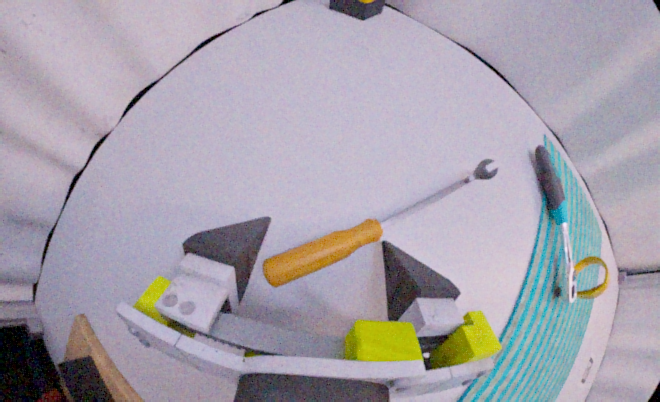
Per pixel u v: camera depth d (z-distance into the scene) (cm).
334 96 17.5
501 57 20.5
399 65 19.7
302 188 14.7
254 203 14.2
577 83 11.2
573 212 15.5
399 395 5.3
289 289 12.7
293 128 16.2
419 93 18.5
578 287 12.2
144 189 14.0
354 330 5.4
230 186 14.5
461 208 15.0
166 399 8.5
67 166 11.9
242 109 16.6
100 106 12.7
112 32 8.9
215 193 14.3
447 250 13.9
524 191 16.0
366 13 21.5
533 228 14.8
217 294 6.2
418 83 19.0
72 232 11.8
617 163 10.0
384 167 15.6
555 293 12.2
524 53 16.6
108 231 12.5
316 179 15.0
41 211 8.9
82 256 11.3
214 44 20.0
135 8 9.0
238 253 7.5
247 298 12.3
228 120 16.2
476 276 13.3
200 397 9.2
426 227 14.3
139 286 11.6
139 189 13.9
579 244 14.1
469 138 17.2
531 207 15.5
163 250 12.7
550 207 14.5
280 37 20.3
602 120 10.2
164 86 17.6
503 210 15.2
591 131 13.1
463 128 17.6
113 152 14.9
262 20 21.9
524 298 12.2
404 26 23.3
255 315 12.0
